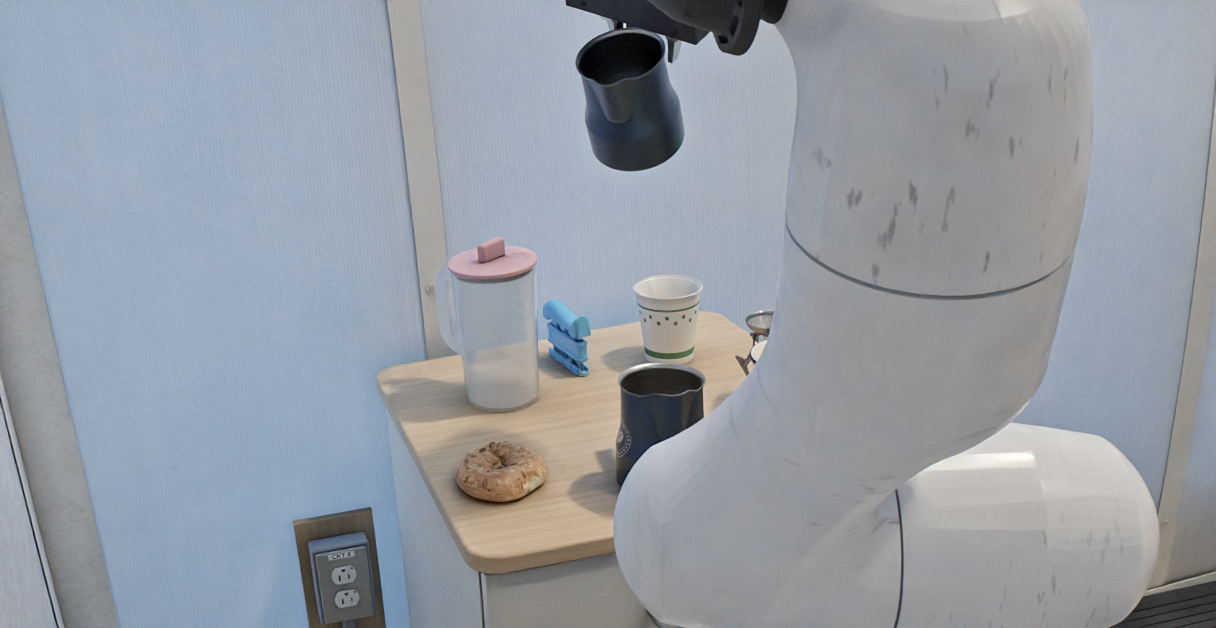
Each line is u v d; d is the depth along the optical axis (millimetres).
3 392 1421
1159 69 1321
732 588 506
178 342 1426
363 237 1384
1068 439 475
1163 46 1312
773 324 476
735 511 496
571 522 998
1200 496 1531
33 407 1447
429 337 1424
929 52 351
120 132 1340
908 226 377
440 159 1353
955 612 470
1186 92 1331
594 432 1143
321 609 1507
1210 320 1436
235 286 1403
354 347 1430
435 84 1324
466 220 1378
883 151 373
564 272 1402
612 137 982
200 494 1495
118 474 1484
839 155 390
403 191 1366
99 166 1353
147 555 1524
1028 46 337
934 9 352
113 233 1380
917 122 360
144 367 1436
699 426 538
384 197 1368
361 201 1369
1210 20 1300
